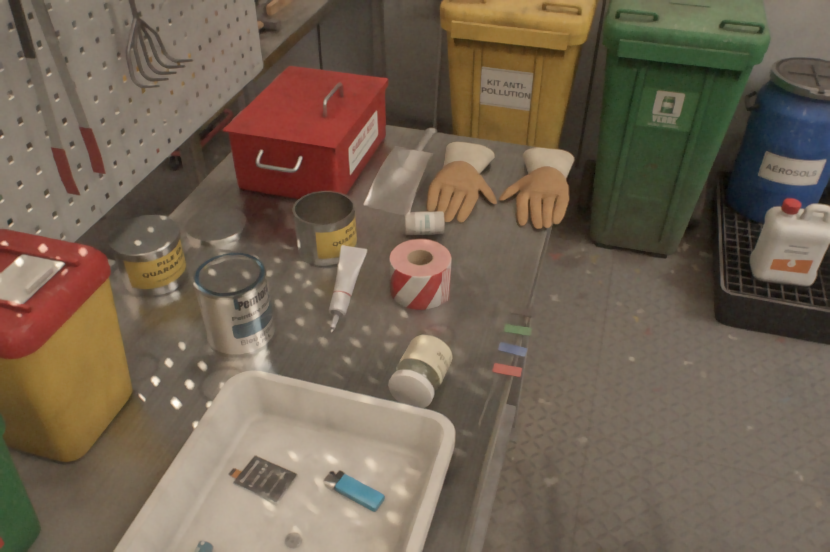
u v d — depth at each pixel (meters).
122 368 1.008
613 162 2.540
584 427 2.152
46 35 0.961
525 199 1.412
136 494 0.928
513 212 1.415
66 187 1.051
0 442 0.780
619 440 2.116
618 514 1.930
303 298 1.219
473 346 1.134
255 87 3.399
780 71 2.474
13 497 0.818
